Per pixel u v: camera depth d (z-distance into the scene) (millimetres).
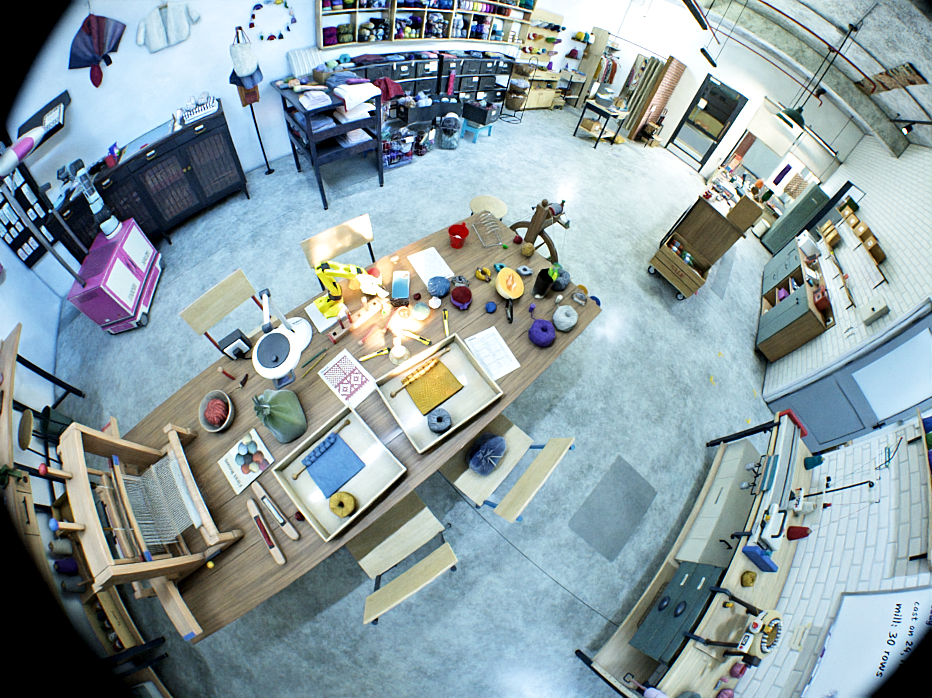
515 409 1829
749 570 799
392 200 2635
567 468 1681
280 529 644
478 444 1159
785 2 1074
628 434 1886
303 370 961
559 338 1302
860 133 2346
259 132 2276
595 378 2078
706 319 2763
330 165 2782
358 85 1747
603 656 886
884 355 1146
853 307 1631
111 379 1011
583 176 3746
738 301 3151
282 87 1797
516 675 881
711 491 1531
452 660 897
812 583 586
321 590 970
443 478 1505
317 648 747
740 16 1950
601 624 1123
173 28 734
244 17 1204
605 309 2467
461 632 1014
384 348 1094
